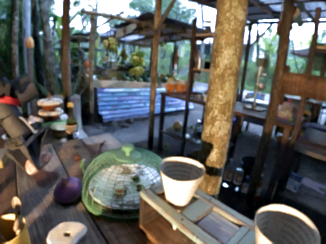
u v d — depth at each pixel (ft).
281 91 4.296
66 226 1.159
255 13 10.687
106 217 1.305
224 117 1.540
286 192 4.831
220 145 1.612
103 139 2.750
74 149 2.354
